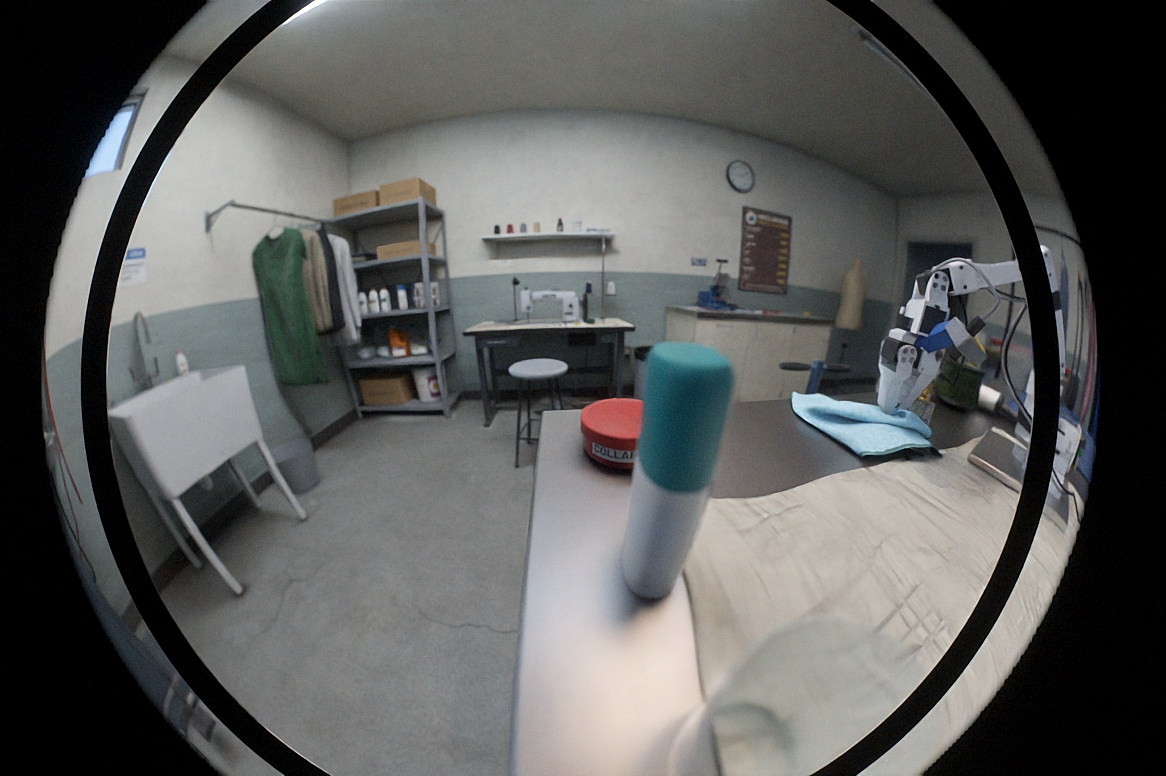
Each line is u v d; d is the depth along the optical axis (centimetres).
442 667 56.0
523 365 148.0
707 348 9.5
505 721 43.6
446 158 182.5
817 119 127.3
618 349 196.5
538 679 7.7
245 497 99.8
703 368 7.2
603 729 5.8
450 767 29.3
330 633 56.6
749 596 10.1
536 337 241.4
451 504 126.2
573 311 197.8
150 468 32.1
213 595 47.1
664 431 8.2
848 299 197.4
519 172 191.6
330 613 63.4
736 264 223.9
